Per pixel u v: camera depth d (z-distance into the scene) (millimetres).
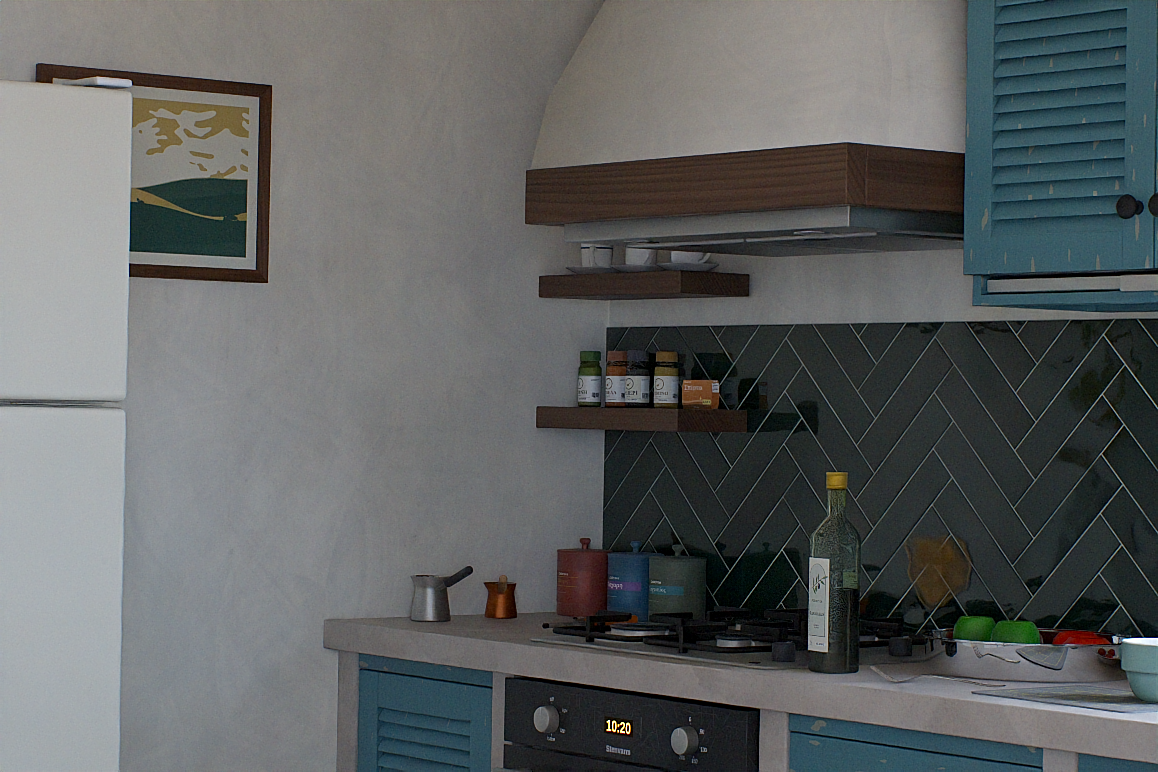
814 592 4313
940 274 4871
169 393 4992
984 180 4347
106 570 4179
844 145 4293
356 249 5220
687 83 4624
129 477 4947
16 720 4094
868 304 5006
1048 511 4658
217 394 5049
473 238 5375
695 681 4379
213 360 5044
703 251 4981
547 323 5478
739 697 4300
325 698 5186
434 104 5321
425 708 4989
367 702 5128
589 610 5364
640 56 4757
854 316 5032
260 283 5100
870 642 4625
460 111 5356
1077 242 4199
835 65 4355
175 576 5001
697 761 4387
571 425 5370
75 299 4147
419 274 5303
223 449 5057
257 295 5097
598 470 5553
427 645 4928
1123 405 4539
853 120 4310
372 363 5242
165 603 4990
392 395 5268
